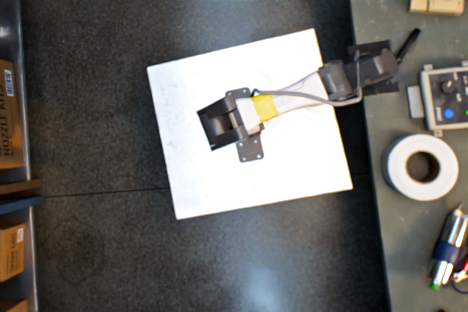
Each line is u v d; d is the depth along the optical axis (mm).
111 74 2557
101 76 2567
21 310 2338
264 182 1516
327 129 1493
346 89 1133
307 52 1524
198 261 2391
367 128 1493
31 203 2442
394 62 1154
